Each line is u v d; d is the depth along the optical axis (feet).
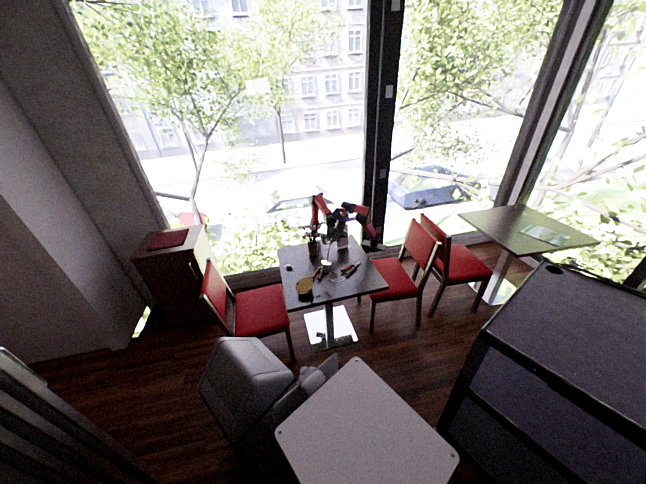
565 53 6.799
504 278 8.351
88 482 3.473
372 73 6.311
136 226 7.088
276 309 6.019
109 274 7.057
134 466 4.144
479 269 6.645
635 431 2.186
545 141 7.725
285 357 6.608
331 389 3.184
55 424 3.184
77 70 5.149
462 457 4.640
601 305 3.259
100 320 6.548
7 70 4.952
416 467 2.495
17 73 5.001
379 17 5.741
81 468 3.516
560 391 2.581
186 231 6.876
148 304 8.588
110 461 3.924
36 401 2.898
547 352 2.796
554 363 2.690
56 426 3.084
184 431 5.350
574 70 6.732
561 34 6.707
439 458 2.539
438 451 2.586
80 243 6.236
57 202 5.782
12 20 4.622
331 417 2.921
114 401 5.996
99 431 3.577
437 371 5.994
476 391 3.626
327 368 3.711
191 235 6.714
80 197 6.413
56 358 7.137
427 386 5.728
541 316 3.191
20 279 5.717
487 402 3.477
